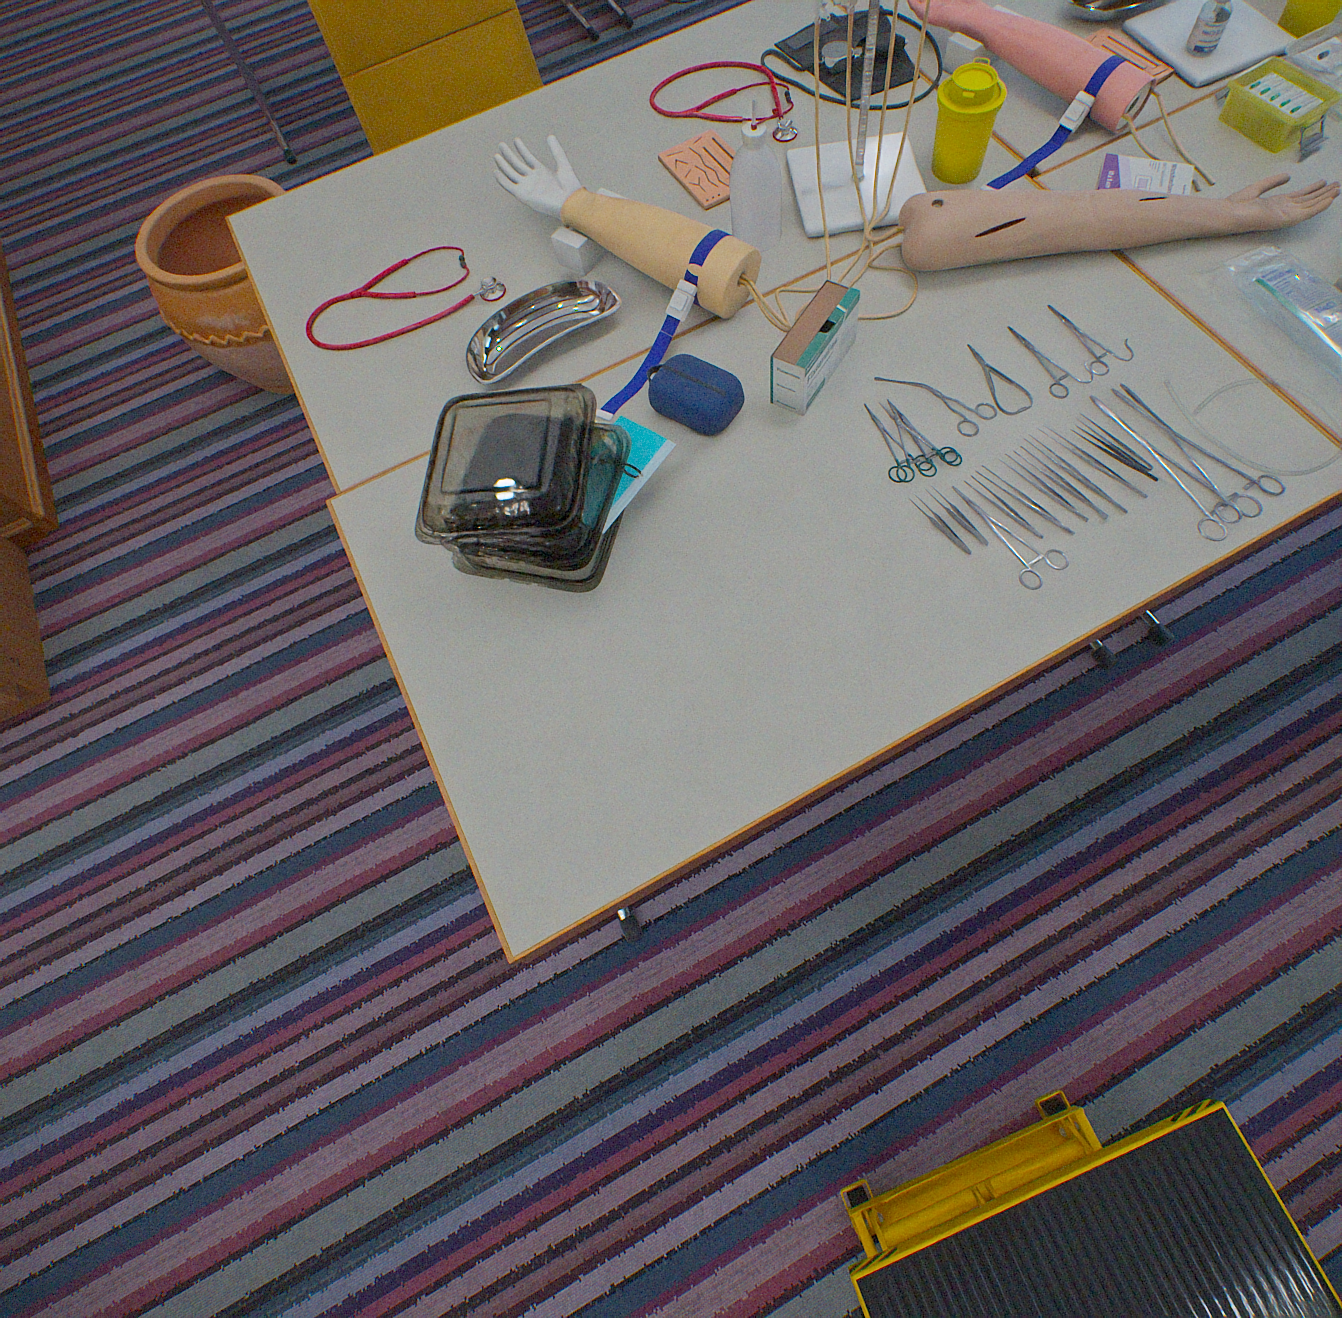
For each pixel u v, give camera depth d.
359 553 1.211
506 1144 1.512
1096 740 1.738
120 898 1.775
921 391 1.249
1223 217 1.291
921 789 1.726
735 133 1.549
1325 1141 1.408
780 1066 1.528
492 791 1.037
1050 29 1.447
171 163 2.895
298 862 1.775
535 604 1.148
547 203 1.383
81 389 2.451
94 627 2.082
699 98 1.604
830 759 1.017
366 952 1.682
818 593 1.117
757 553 1.152
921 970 1.577
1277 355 1.221
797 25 1.679
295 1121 1.559
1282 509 1.110
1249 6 1.544
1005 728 1.766
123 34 3.293
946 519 1.149
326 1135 1.544
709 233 1.277
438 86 1.789
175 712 1.958
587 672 1.096
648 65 1.665
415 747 1.866
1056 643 1.056
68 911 1.772
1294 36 1.497
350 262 1.487
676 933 1.645
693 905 1.665
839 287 1.224
